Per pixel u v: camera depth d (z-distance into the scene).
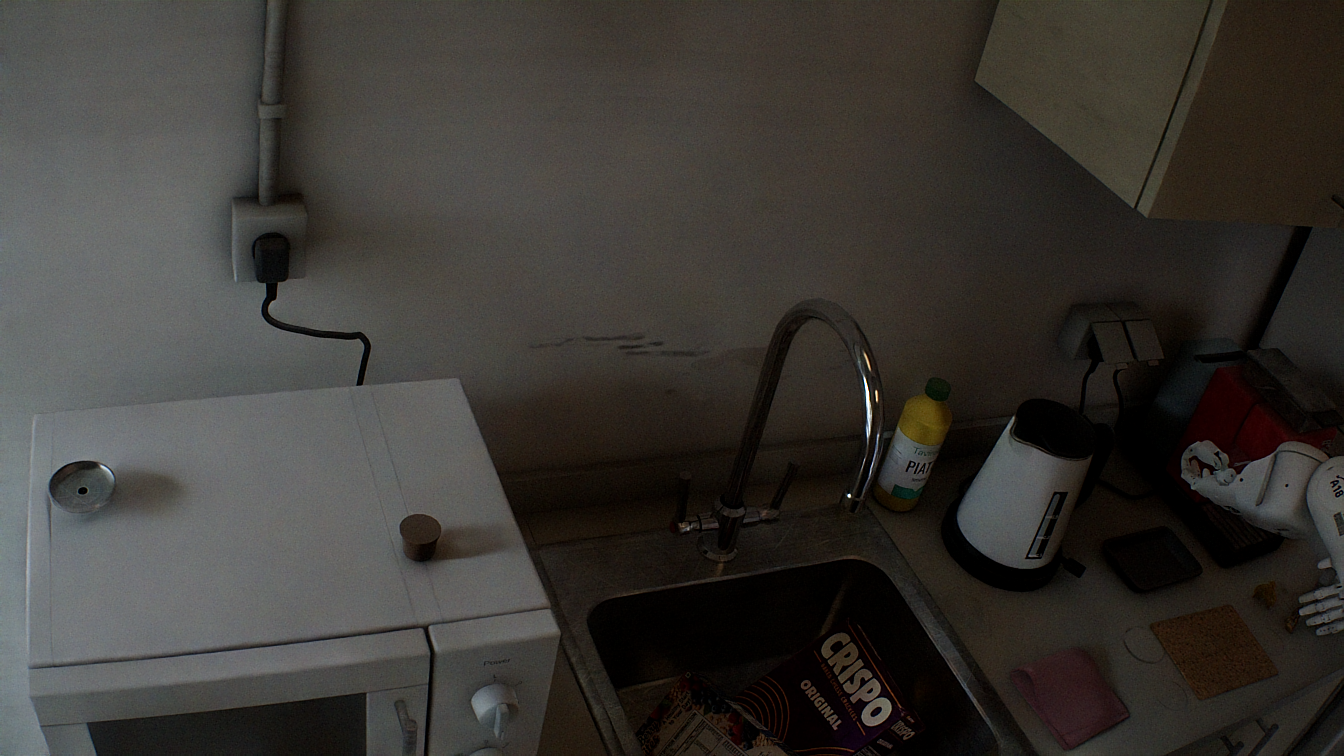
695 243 1.314
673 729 1.330
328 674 0.893
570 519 1.472
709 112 1.210
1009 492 1.468
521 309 1.281
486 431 1.373
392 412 1.147
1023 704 1.354
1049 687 1.364
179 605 0.895
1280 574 1.657
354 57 1.023
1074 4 1.136
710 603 1.456
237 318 1.147
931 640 1.420
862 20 1.204
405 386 1.184
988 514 1.499
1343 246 1.666
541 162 1.174
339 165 1.088
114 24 0.904
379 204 1.132
